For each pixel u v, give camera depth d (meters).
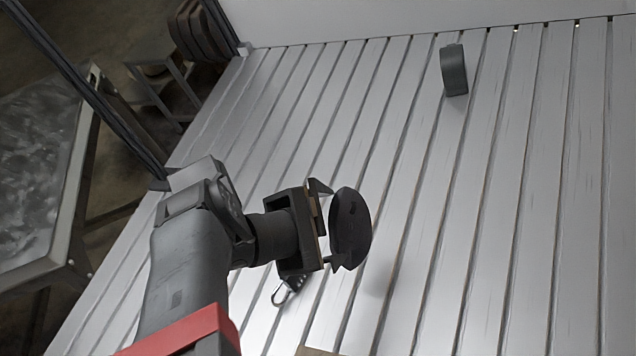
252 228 0.545
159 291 0.345
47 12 4.759
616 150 0.751
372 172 0.893
